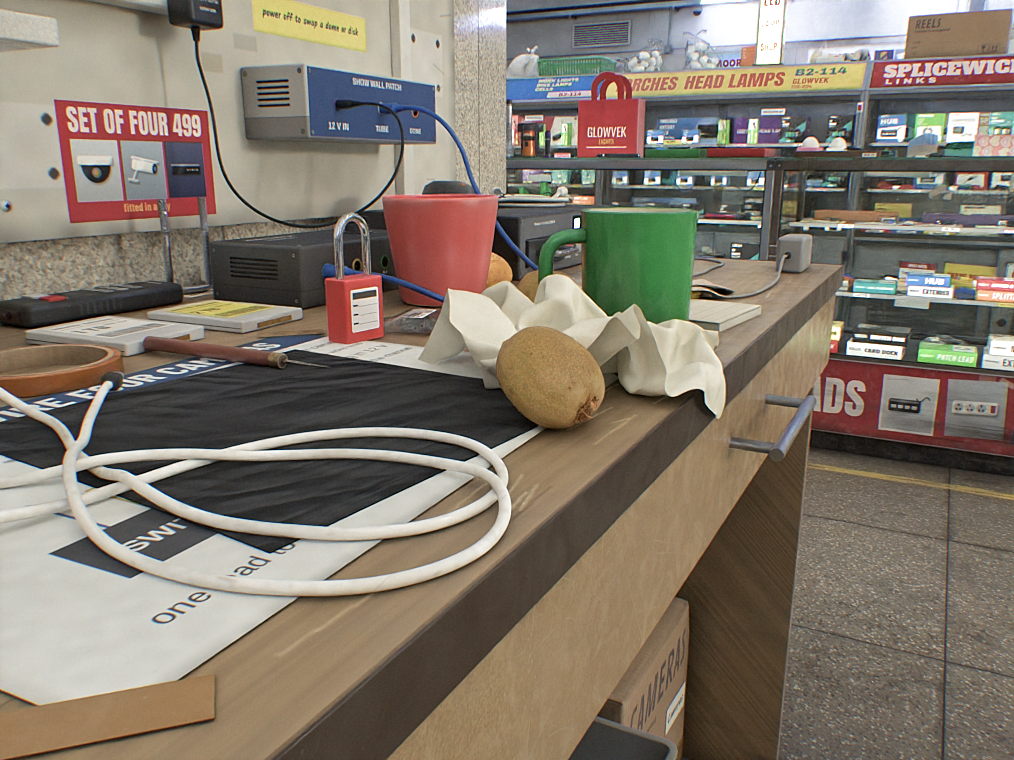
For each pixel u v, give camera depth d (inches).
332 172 41.05
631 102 124.94
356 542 11.03
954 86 143.27
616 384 19.15
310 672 8.26
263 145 36.77
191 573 9.82
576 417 15.34
